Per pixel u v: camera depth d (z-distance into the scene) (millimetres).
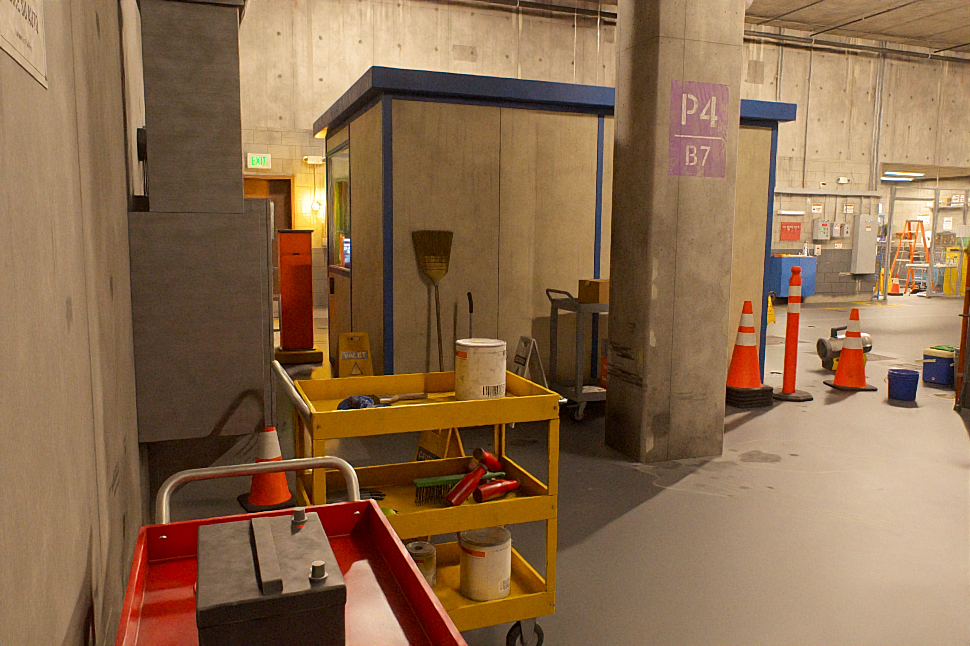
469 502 2378
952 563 3069
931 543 3267
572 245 5693
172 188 2291
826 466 4350
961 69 15818
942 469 4314
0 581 783
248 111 10899
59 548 1087
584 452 4584
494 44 12104
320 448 1984
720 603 2716
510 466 2579
